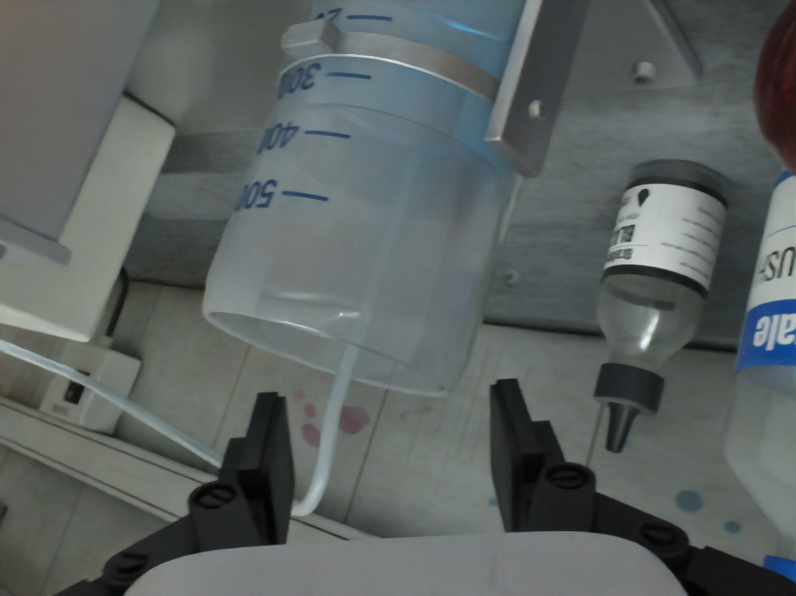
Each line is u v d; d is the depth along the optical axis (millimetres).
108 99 249
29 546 723
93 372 698
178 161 586
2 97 226
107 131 458
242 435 606
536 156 236
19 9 228
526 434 189
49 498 732
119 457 648
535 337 481
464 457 480
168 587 141
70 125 241
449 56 225
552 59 238
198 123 478
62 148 240
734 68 288
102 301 463
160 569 146
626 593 132
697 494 391
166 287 744
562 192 434
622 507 174
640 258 352
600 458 428
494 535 149
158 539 173
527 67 229
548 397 460
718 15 264
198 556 149
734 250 413
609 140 365
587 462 431
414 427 510
